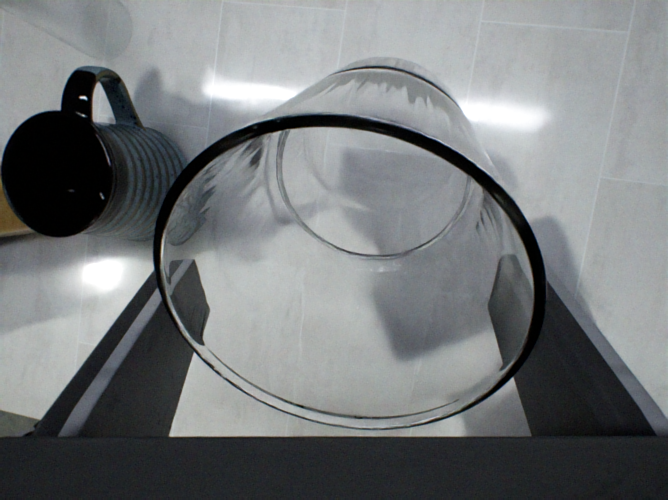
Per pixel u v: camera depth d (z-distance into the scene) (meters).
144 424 0.089
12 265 0.442
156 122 0.406
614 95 0.342
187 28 0.394
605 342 0.081
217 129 0.396
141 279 0.420
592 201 0.349
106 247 0.423
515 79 0.352
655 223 0.343
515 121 0.355
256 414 0.410
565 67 0.346
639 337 0.351
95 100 0.414
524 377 0.098
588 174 0.349
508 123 0.356
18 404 0.453
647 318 0.349
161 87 0.402
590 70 0.343
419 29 0.362
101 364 0.080
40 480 0.050
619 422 0.066
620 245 0.348
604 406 0.069
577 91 0.346
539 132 0.352
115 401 0.078
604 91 0.342
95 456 0.052
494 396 0.373
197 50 0.394
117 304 0.426
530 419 0.095
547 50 0.347
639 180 0.343
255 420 0.411
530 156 0.355
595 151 0.347
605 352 0.078
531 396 0.094
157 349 0.095
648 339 0.350
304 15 0.376
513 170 0.358
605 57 0.341
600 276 0.352
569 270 0.356
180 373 0.108
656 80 0.336
